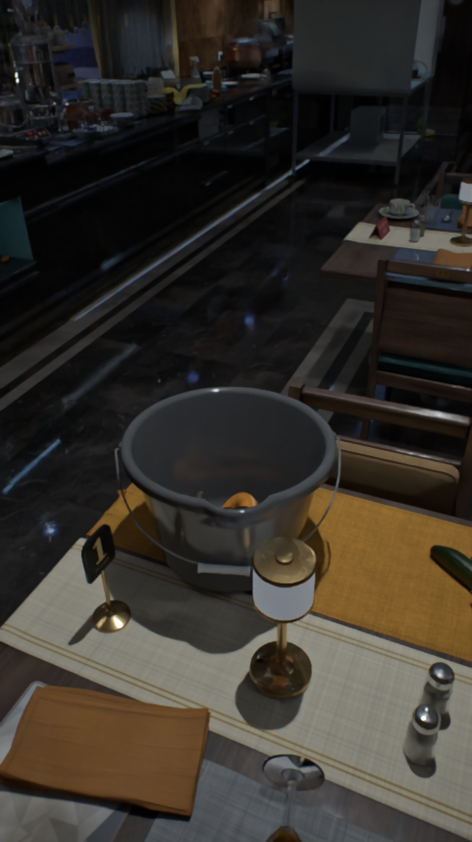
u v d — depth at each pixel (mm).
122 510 1247
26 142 3255
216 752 850
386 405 1317
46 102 3648
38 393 3060
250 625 1017
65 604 1060
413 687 921
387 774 820
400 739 858
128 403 2967
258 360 3282
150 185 4269
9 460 2624
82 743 836
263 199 5781
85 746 833
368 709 895
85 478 2516
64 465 2588
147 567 1123
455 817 776
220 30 6357
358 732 867
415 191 5890
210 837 763
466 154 4076
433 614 1027
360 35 5493
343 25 5505
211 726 878
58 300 3634
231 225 5166
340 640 989
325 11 5505
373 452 1326
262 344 3428
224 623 1021
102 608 1041
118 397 3013
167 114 4440
